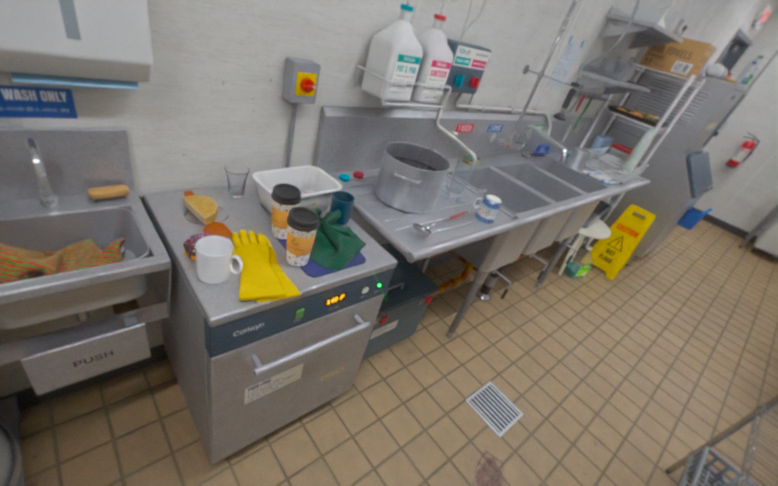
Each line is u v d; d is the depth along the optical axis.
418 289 1.876
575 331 2.526
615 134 3.364
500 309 2.521
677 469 1.759
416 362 1.972
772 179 4.863
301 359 1.200
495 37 1.759
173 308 1.177
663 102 3.062
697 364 2.560
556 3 1.893
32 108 0.896
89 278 0.825
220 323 0.864
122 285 0.923
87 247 0.958
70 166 0.994
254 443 1.444
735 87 2.761
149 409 1.451
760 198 4.979
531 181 2.348
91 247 0.955
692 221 3.524
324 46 1.261
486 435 1.719
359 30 1.307
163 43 0.981
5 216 0.908
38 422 1.328
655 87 3.082
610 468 1.739
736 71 4.907
